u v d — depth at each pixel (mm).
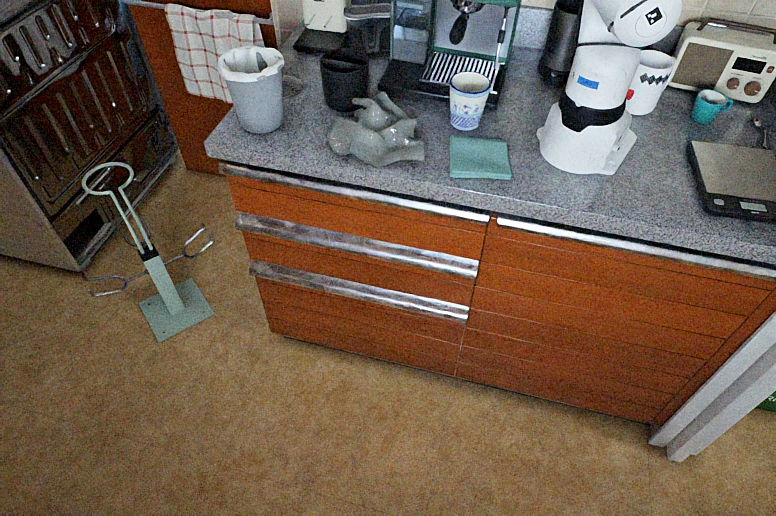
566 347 1353
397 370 1728
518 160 1090
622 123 1038
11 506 1439
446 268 1219
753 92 1200
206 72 1876
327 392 1673
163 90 2060
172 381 1689
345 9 1257
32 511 1431
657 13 764
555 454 1557
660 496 1484
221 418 1612
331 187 1123
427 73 1206
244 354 1758
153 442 1560
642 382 1380
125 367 1719
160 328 1812
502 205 1033
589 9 915
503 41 1112
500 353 1450
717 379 1272
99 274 1968
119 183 2030
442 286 1299
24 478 1487
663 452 1566
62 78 1689
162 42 1896
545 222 1057
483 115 1193
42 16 1574
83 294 1907
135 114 2075
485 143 1103
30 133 1624
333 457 1540
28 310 1858
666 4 760
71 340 1781
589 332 1284
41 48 1593
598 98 954
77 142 1802
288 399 1656
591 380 1433
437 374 1721
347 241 1258
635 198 1021
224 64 1045
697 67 1220
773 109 1229
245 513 1437
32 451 1537
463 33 1046
